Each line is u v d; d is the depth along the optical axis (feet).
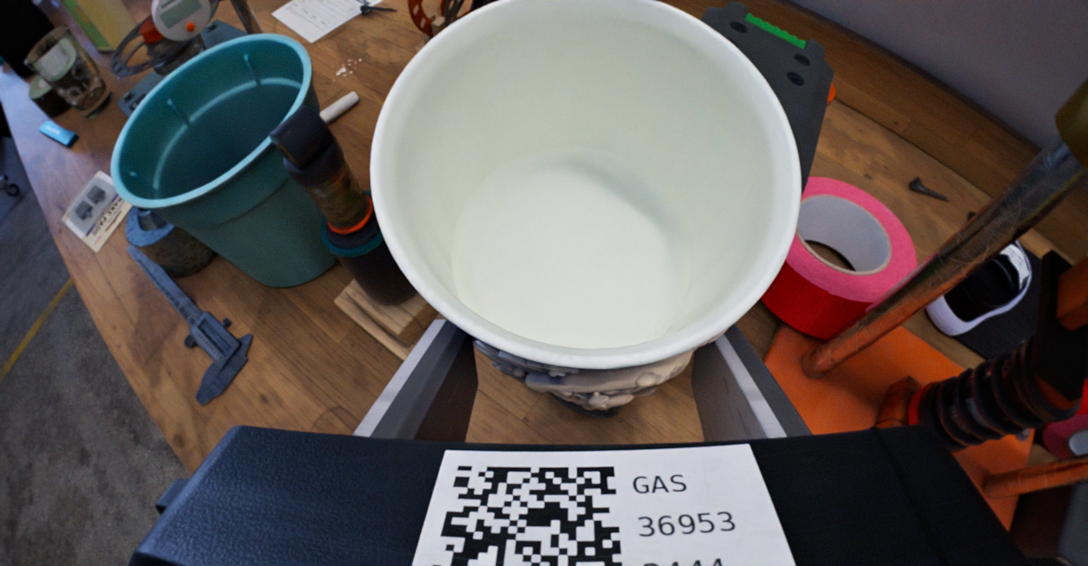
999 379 0.662
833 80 1.504
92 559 3.409
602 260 0.488
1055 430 0.891
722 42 0.298
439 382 0.300
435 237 0.399
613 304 0.477
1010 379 0.667
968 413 0.741
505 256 0.490
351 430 1.122
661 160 0.457
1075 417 0.805
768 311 1.214
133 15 2.211
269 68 1.101
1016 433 0.657
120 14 1.942
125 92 1.829
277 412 1.144
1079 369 0.457
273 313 1.268
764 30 0.615
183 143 1.093
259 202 0.942
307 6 1.961
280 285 1.274
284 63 1.072
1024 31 0.950
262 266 1.153
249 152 1.289
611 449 0.171
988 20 1.013
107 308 1.301
